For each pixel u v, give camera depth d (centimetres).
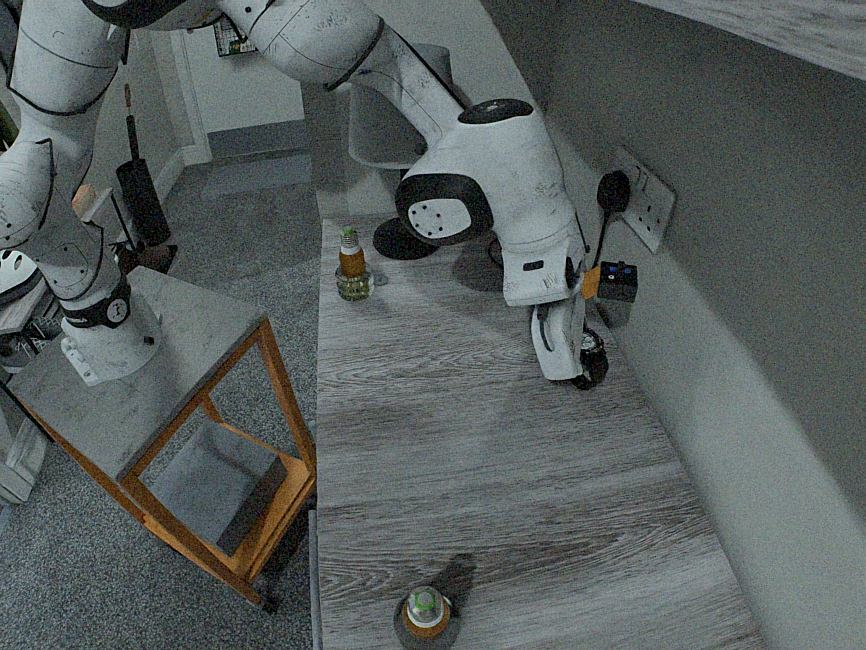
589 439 54.6
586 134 69.7
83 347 62.5
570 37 68.4
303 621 107.2
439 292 74.3
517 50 74.9
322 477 51.1
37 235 45.0
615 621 39.2
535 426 56.1
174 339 74.2
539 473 51.5
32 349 110.8
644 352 61.3
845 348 29.5
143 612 104.0
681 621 38.4
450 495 49.7
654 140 52.2
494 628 39.4
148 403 64.4
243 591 94.4
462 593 41.9
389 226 85.0
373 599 41.4
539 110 83.5
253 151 313.3
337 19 38.0
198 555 76.4
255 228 241.4
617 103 58.9
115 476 55.1
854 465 28.8
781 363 36.8
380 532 46.5
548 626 39.3
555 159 42.6
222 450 108.7
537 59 76.4
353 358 64.2
